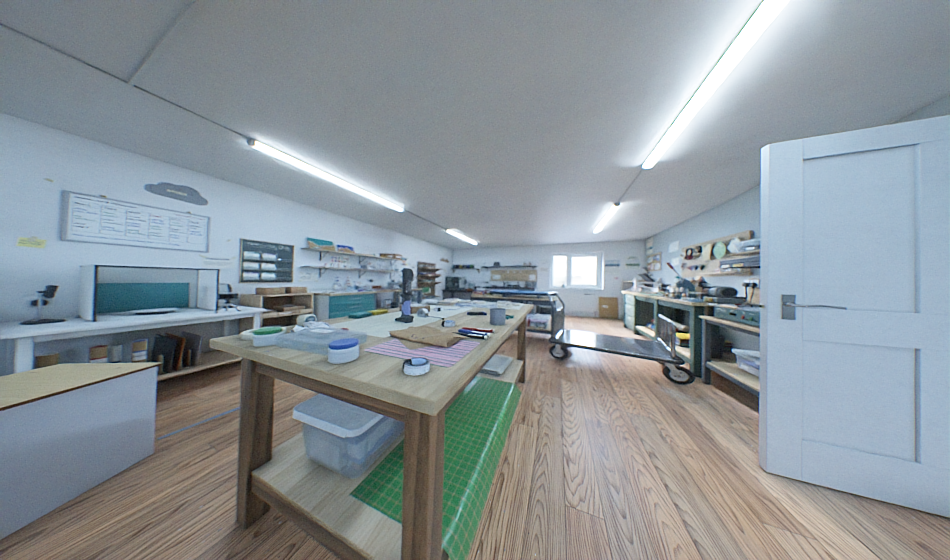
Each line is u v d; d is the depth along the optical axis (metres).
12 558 0.628
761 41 0.814
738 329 1.452
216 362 1.675
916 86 0.990
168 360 1.482
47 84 1.040
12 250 1.260
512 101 1.103
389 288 3.609
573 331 2.634
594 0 0.702
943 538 0.709
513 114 1.190
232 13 0.750
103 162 1.507
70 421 0.786
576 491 0.850
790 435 0.917
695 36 0.801
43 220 1.335
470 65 0.920
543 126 1.279
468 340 0.726
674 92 1.038
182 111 1.200
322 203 2.659
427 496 0.435
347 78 0.988
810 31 0.780
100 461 0.854
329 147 1.514
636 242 4.721
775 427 0.935
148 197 1.674
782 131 1.294
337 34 0.810
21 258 1.282
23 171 1.283
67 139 1.396
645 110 1.150
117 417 0.894
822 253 0.902
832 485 0.871
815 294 0.907
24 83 1.037
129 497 0.805
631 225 3.504
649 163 1.588
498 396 1.201
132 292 1.579
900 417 0.819
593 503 0.805
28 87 1.058
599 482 0.890
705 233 2.734
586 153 1.544
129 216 1.598
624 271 4.797
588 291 5.068
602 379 1.824
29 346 1.033
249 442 0.712
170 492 0.825
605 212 2.860
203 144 1.498
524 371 1.738
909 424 0.811
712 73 0.918
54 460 0.756
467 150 1.527
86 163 1.453
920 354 0.797
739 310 1.488
